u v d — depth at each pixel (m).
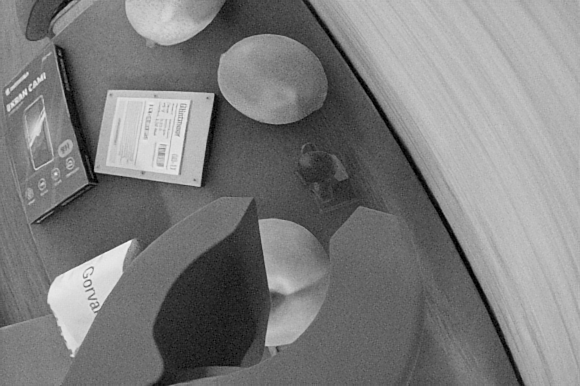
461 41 0.102
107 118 0.311
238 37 0.305
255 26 0.303
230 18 0.307
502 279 0.196
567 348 0.127
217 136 0.302
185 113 0.298
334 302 0.092
